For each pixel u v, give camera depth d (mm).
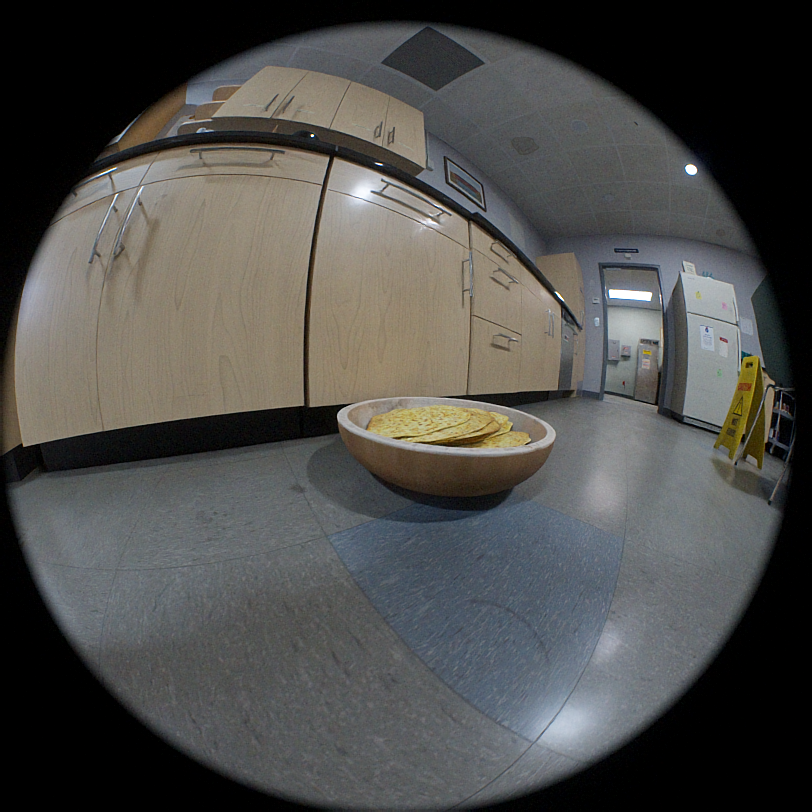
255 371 425
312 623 132
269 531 241
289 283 418
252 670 71
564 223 1895
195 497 268
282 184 310
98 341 161
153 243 184
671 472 319
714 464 259
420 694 76
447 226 629
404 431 368
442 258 649
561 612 124
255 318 397
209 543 190
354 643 119
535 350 1190
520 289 975
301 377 492
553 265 2133
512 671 82
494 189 1577
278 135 207
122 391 232
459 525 280
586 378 2581
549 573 176
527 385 1188
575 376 2109
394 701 70
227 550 190
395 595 173
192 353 330
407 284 597
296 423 593
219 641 83
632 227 1155
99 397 187
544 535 240
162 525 182
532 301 1083
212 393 375
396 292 583
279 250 379
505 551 224
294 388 488
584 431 760
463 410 479
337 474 415
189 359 328
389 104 437
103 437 238
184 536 183
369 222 475
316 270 442
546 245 2540
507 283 889
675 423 1071
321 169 342
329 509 306
